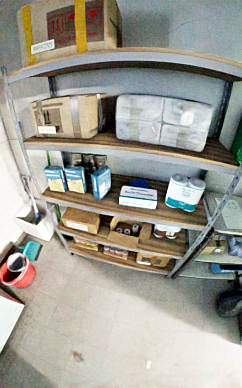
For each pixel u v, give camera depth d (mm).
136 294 1254
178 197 827
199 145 538
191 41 503
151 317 1062
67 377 618
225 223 794
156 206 905
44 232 1567
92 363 731
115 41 443
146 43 574
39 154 1294
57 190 1019
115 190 1030
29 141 719
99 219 1245
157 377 630
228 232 747
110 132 765
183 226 809
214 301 1097
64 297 1201
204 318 982
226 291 1026
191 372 623
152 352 803
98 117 694
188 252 1022
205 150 606
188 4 373
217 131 772
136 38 566
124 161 1133
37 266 1439
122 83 766
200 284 1272
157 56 346
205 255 1041
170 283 1324
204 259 1013
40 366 652
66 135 700
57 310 1086
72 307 1128
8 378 519
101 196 947
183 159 559
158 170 1105
